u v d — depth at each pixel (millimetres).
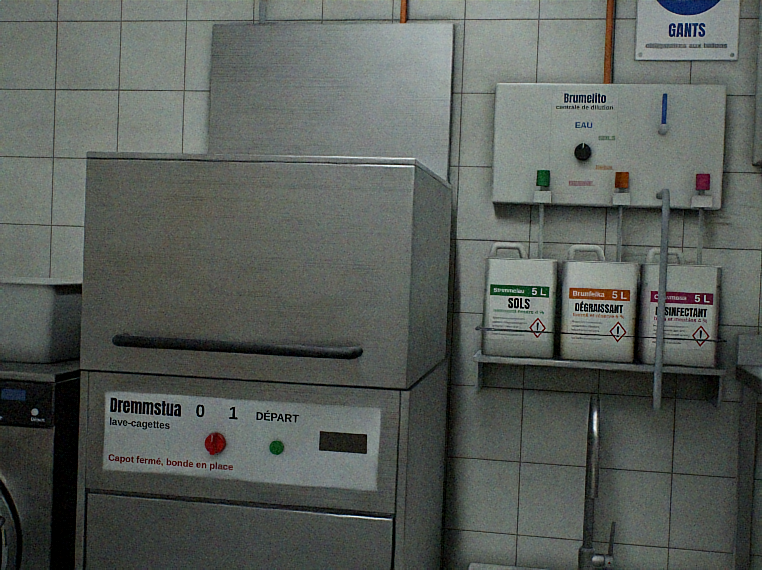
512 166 2656
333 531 2061
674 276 2486
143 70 2893
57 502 2307
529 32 2695
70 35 2931
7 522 2267
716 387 2493
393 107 2718
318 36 2751
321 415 2060
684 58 2617
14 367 2358
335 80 2745
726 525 2629
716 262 2620
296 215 2046
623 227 2661
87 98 2925
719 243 2618
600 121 2613
